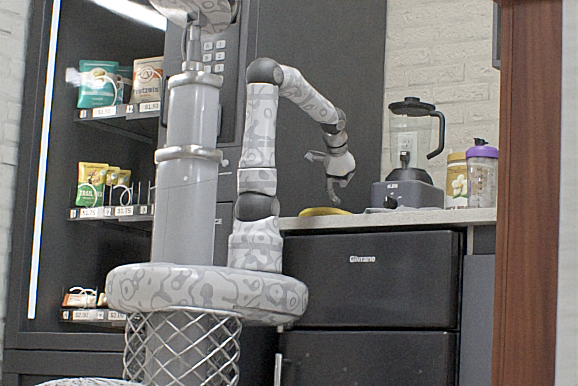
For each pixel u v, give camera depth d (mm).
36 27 4511
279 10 4170
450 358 3692
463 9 4573
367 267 3849
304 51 4270
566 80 810
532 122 2039
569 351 783
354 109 4493
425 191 4133
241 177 3627
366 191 4530
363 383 3798
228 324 3660
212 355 3546
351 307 3857
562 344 786
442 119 4190
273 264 3584
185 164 3450
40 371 4263
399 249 3803
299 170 4217
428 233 3763
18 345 4331
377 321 3805
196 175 3443
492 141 4442
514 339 2000
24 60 4552
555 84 2029
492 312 3676
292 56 4215
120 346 4104
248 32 4034
